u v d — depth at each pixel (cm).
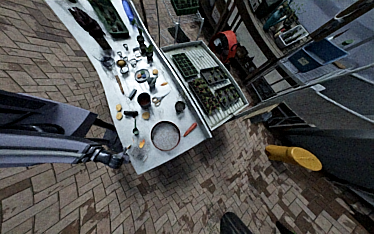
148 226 133.5
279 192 186.1
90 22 84.4
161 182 152.2
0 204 125.0
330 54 160.3
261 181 184.5
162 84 98.1
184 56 124.0
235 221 143.1
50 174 130.8
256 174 186.1
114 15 98.9
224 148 185.8
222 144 186.8
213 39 184.6
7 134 44.1
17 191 126.8
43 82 154.7
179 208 145.7
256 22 171.9
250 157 192.6
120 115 83.0
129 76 94.7
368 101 171.0
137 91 92.8
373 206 206.6
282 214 177.3
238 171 180.3
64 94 154.3
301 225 179.2
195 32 254.7
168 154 85.5
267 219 169.6
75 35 94.0
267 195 179.8
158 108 92.9
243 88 233.1
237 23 234.2
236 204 164.3
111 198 132.4
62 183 129.9
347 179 201.1
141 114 88.8
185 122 94.4
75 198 128.4
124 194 136.0
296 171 205.4
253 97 234.3
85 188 131.0
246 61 230.5
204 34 260.7
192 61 130.7
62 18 95.5
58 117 59.2
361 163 182.1
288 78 208.8
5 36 163.5
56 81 157.5
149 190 144.6
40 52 165.4
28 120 57.5
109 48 97.5
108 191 133.4
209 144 182.3
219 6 226.1
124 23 104.2
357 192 207.2
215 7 228.4
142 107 85.8
